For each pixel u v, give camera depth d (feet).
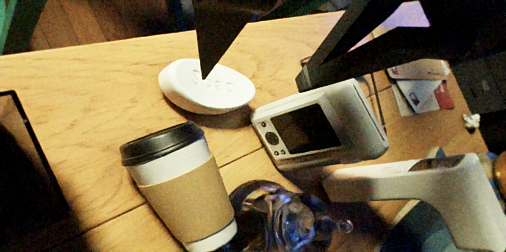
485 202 0.984
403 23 2.214
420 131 1.968
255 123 1.185
